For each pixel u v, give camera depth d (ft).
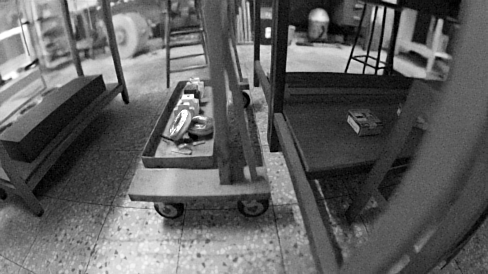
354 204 1.763
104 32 8.270
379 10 8.051
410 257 0.995
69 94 2.673
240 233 1.836
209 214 2.014
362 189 1.658
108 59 7.868
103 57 8.370
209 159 1.812
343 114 2.348
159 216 1.964
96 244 1.598
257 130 3.237
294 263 1.563
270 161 2.657
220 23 1.058
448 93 0.310
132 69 6.210
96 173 2.412
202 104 2.873
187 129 2.084
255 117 3.556
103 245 1.605
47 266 1.259
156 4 8.574
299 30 9.668
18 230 1.452
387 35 8.469
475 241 1.229
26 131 1.790
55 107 2.309
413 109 1.099
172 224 1.896
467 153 0.262
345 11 7.271
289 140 2.043
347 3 7.100
